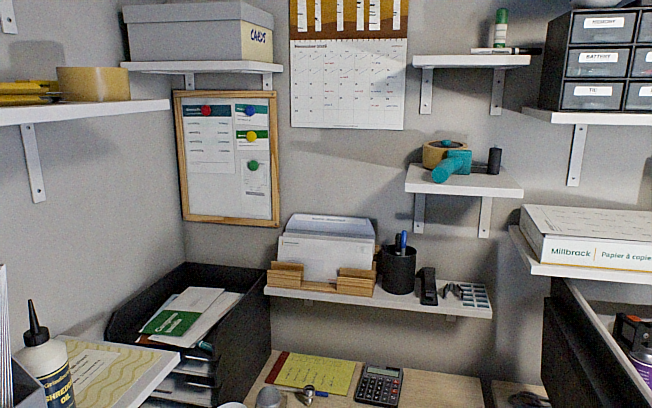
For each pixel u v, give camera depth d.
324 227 1.165
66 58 0.827
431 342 1.198
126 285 1.041
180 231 1.264
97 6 0.896
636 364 1.011
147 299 1.084
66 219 0.851
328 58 1.061
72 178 0.860
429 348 1.204
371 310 1.213
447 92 1.028
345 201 1.149
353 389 1.124
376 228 1.150
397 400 1.068
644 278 0.791
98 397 0.676
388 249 1.104
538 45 0.962
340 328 1.248
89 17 0.877
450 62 0.862
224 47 0.901
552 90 0.811
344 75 1.063
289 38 1.074
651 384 1.003
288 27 1.068
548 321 0.876
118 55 0.965
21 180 0.750
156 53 0.936
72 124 0.851
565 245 0.817
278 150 1.153
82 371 0.737
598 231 0.836
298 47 1.070
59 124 0.821
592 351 0.715
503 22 0.903
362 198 1.137
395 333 1.215
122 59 0.979
